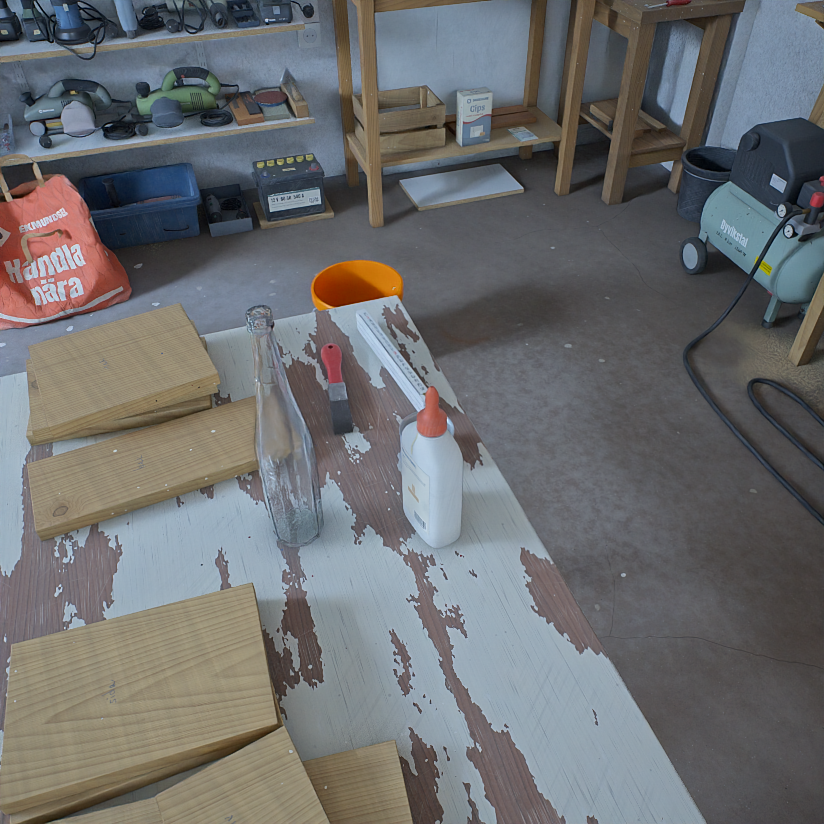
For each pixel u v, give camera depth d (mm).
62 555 867
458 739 708
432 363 1117
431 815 660
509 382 2220
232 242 2821
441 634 789
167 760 665
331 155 3156
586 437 2050
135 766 655
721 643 1595
